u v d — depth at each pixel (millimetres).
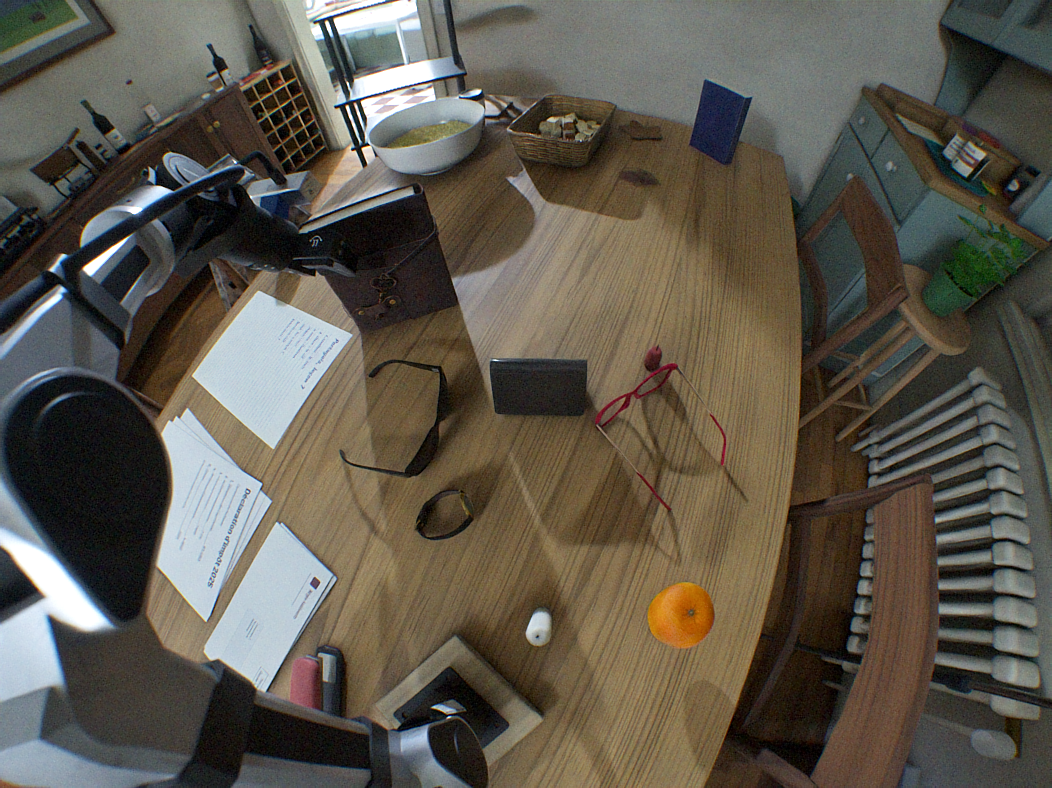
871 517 904
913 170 644
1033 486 462
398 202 366
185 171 177
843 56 869
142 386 1430
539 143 669
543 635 245
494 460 440
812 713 767
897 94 827
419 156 618
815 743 719
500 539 398
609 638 345
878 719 208
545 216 633
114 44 869
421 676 317
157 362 1496
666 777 267
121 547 67
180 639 326
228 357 531
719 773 722
